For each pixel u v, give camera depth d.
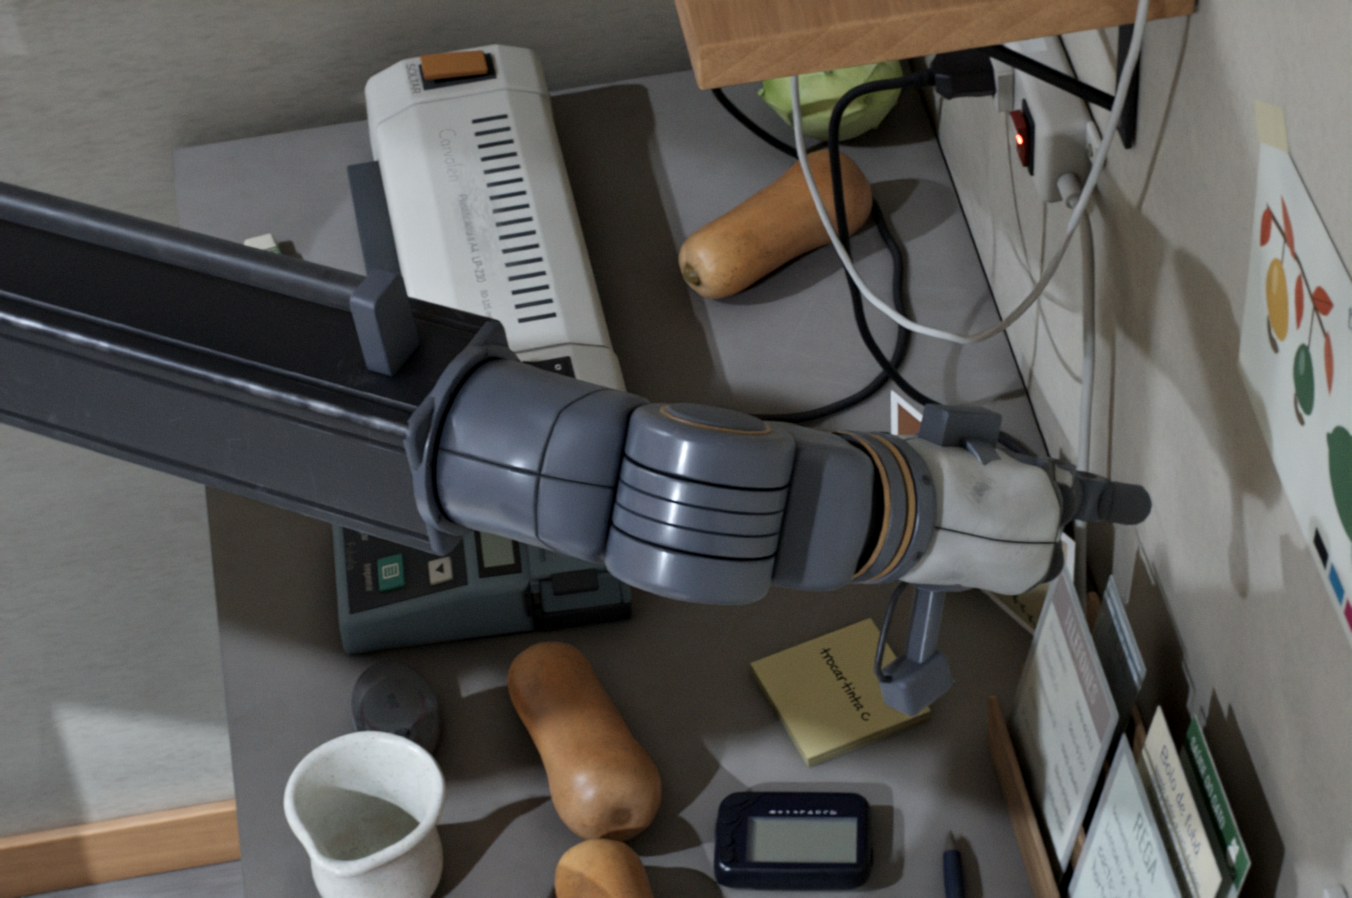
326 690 1.852
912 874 1.739
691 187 2.130
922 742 1.800
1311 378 1.354
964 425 1.299
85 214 1.300
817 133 2.126
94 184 2.224
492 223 2.013
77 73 2.155
